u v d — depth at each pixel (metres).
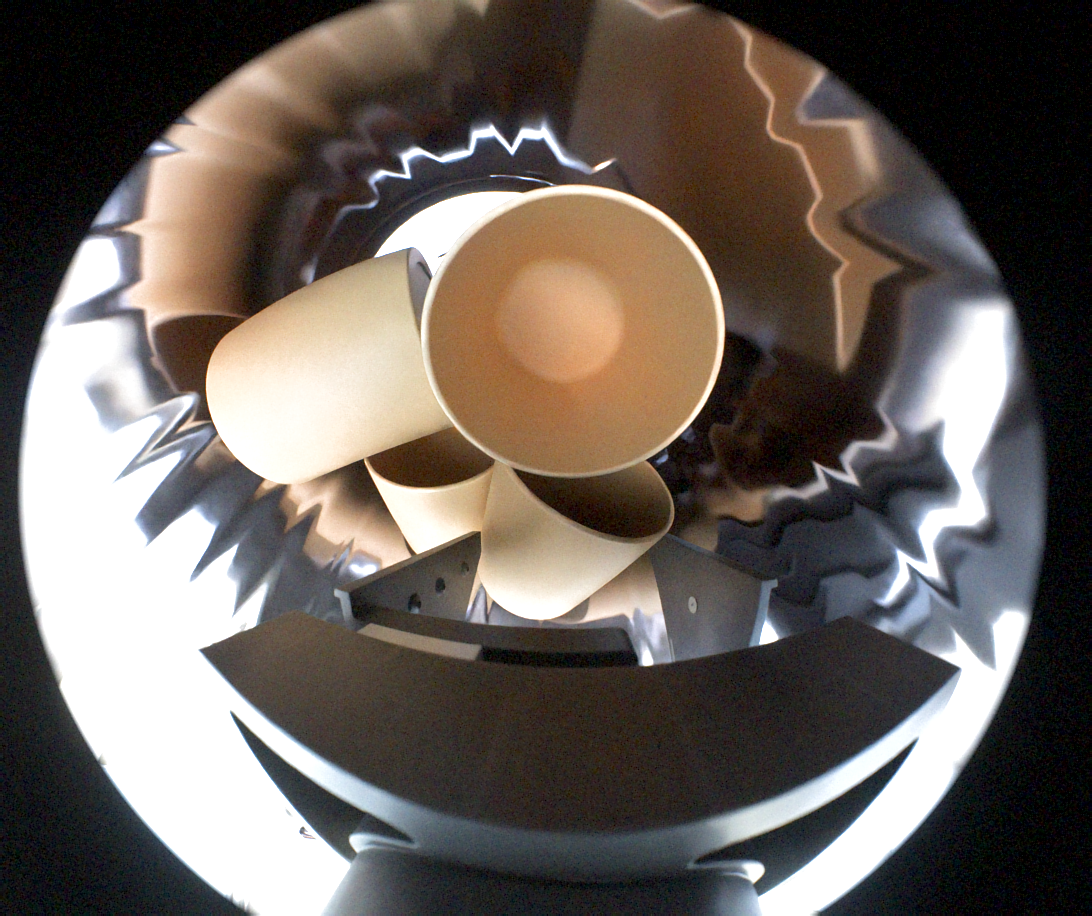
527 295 0.103
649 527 0.105
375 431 0.072
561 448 0.091
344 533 0.141
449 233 0.084
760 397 0.069
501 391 0.100
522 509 0.078
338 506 0.142
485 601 0.166
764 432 0.071
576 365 0.129
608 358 0.123
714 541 0.099
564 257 0.087
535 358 0.127
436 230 0.082
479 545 0.114
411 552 0.171
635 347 0.099
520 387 0.115
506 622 0.156
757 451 0.076
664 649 0.102
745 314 0.058
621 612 0.131
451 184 0.063
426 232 0.082
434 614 0.068
